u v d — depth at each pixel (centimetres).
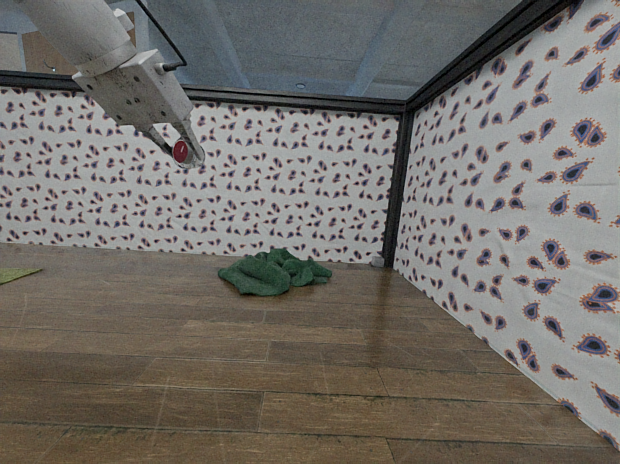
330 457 23.3
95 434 24.0
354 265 88.0
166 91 27.0
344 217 88.1
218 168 84.4
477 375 35.7
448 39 130.5
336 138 83.0
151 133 35.2
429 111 69.1
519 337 37.8
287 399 29.4
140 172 84.4
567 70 33.2
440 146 62.6
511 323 39.3
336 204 87.2
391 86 184.8
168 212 87.1
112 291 55.0
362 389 31.7
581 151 31.0
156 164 83.9
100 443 23.2
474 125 50.6
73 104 80.0
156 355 35.5
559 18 34.7
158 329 41.8
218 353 36.8
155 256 83.3
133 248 89.4
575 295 30.6
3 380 29.5
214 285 62.0
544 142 35.8
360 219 88.4
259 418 26.8
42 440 23.1
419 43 135.5
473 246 48.8
